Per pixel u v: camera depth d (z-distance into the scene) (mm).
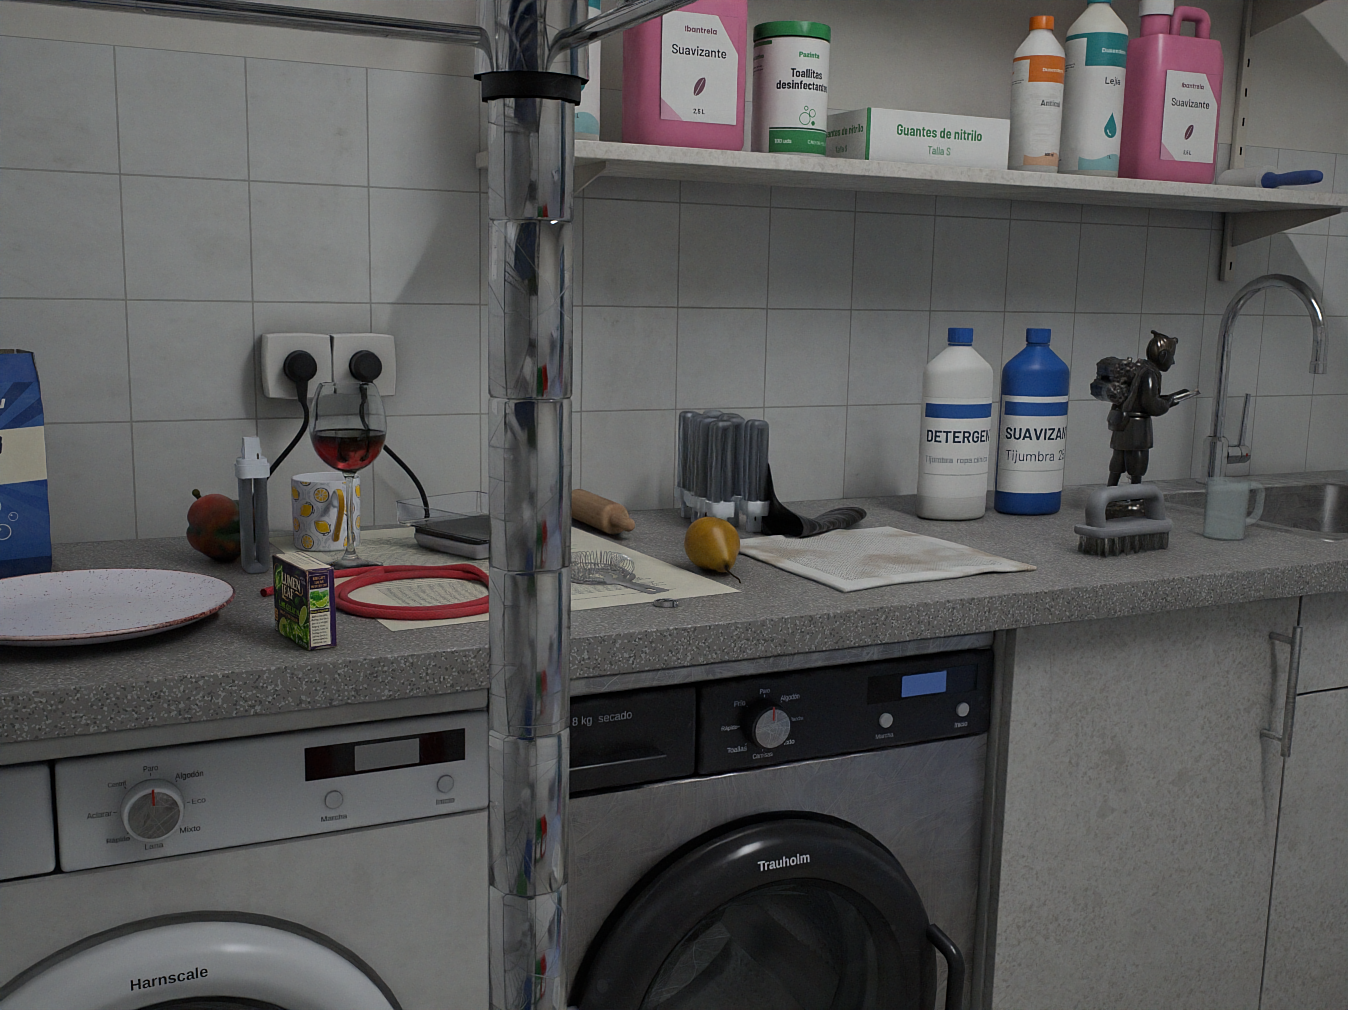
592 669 1251
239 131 1669
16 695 1040
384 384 1752
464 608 1298
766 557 1594
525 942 406
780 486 2088
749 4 1937
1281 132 2424
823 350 2082
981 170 1841
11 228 1578
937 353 2176
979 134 1853
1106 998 1677
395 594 1386
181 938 1166
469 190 1805
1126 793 1635
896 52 2055
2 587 1300
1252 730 1715
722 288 1991
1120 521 1716
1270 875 1775
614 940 1363
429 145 1772
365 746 1236
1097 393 1921
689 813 1405
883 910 1484
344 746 1228
